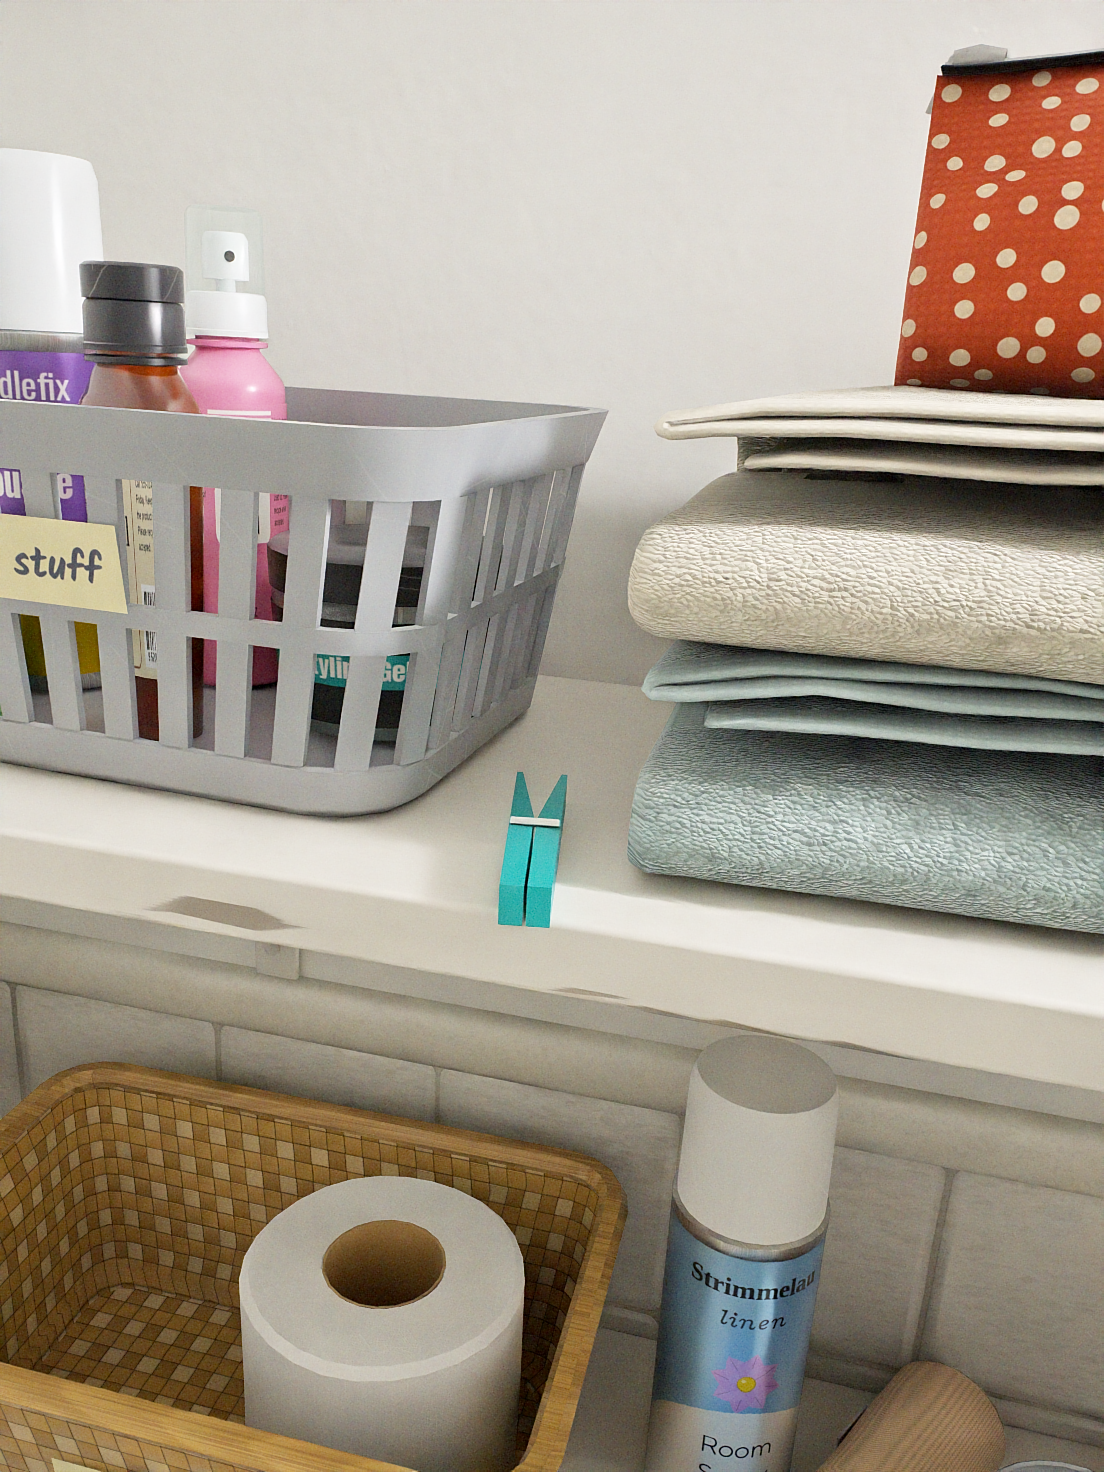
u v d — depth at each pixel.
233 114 0.427
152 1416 0.364
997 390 0.292
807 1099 0.393
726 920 0.267
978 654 0.247
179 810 0.311
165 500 0.279
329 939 0.279
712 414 0.260
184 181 0.439
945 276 0.289
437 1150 0.503
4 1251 0.489
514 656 0.365
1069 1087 0.456
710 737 0.304
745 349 0.407
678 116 0.391
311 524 0.270
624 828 0.315
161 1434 0.362
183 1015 0.548
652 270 0.407
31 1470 0.390
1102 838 0.256
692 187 0.397
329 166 0.424
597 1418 0.498
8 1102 0.600
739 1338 0.410
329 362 0.445
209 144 0.433
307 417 0.428
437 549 0.283
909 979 0.247
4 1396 0.373
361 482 0.263
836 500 0.301
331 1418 0.390
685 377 0.415
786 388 0.408
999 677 0.253
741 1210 0.396
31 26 0.436
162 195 0.443
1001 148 0.286
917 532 0.257
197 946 0.541
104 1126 0.538
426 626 0.290
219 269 0.369
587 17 0.390
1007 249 0.278
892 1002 0.249
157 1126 0.533
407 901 0.271
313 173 0.426
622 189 0.402
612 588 0.444
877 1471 0.426
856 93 0.377
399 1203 0.459
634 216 0.404
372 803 0.306
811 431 0.251
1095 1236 0.472
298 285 0.440
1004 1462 0.488
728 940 0.258
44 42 0.437
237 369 0.377
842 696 0.256
